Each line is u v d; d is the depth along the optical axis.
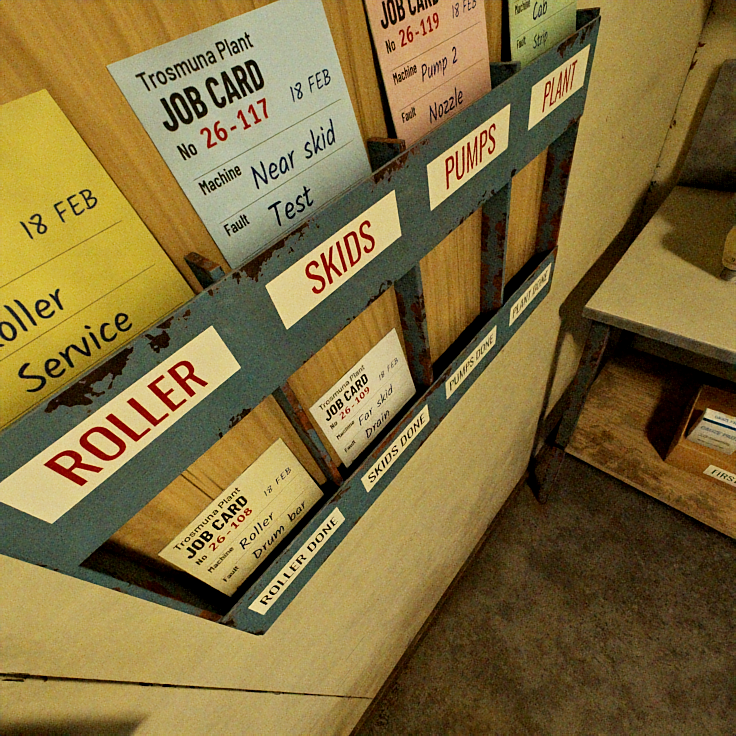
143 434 0.173
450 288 0.386
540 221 0.476
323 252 0.206
